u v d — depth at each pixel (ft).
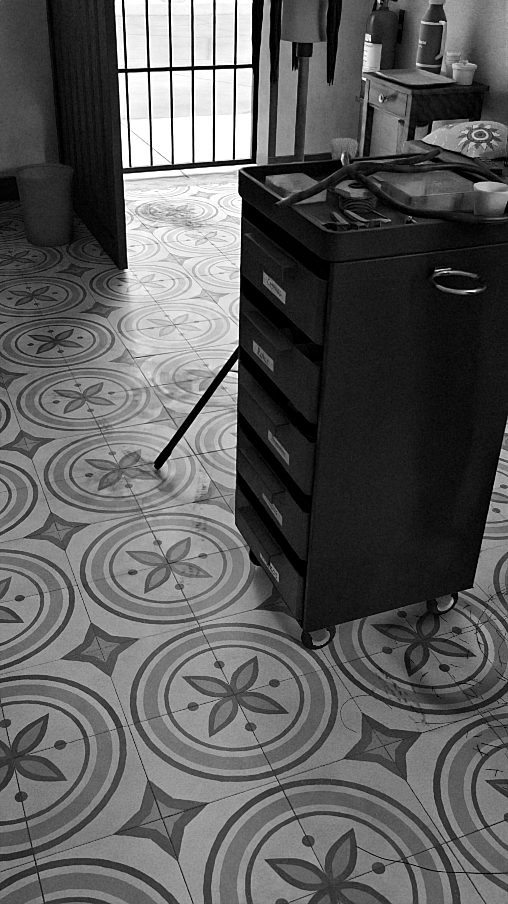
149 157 16.014
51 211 11.654
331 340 4.386
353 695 5.410
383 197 4.487
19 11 12.352
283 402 5.820
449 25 12.351
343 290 4.266
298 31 5.946
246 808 4.724
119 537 6.657
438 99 11.523
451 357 4.739
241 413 5.811
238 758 4.995
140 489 7.195
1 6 12.238
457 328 4.654
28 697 5.325
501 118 11.688
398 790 4.846
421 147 11.050
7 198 13.527
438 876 4.428
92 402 8.378
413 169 4.931
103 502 7.028
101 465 7.475
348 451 4.797
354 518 5.071
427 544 5.423
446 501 5.294
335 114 14.881
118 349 9.353
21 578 6.234
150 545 6.588
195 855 4.487
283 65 14.133
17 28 12.447
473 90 11.568
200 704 5.323
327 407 4.589
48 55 12.770
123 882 4.354
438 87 11.438
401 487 5.090
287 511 5.234
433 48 12.023
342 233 4.094
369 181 4.586
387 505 5.120
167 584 6.224
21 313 10.061
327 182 4.591
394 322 4.478
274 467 5.773
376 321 4.432
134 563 6.408
